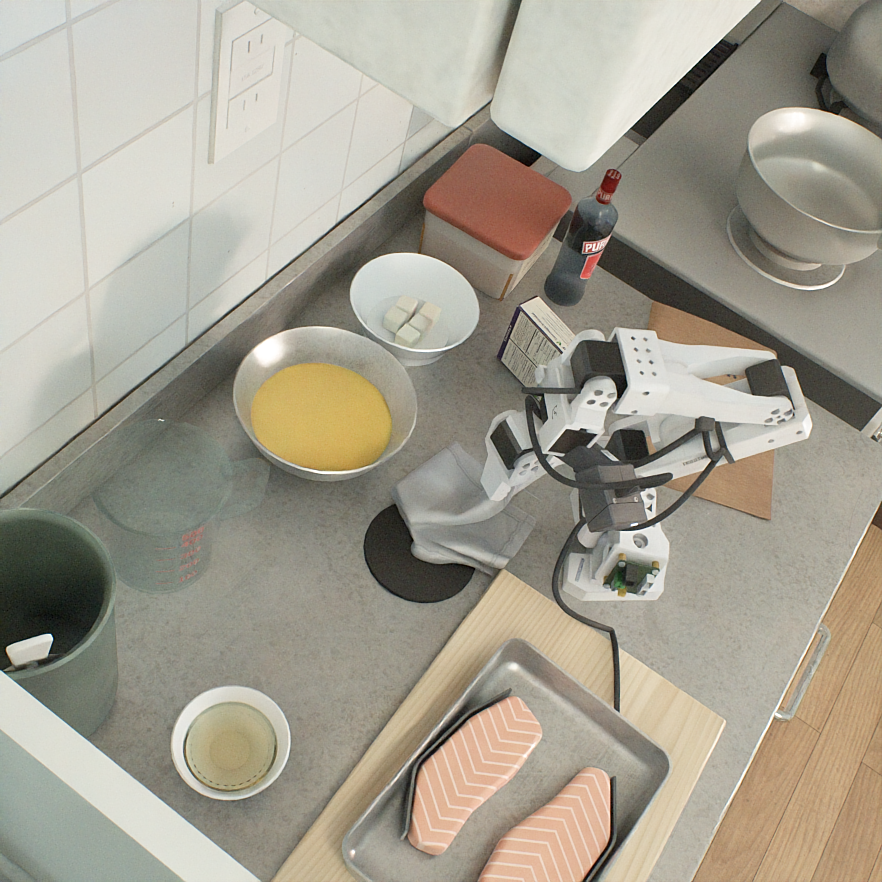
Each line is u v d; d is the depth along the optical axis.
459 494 0.933
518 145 1.291
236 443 0.922
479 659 0.838
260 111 0.771
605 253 1.205
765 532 0.989
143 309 0.802
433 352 0.975
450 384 1.009
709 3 0.152
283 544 0.877
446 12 0.142
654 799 0.771
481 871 0.744
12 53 0.545
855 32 1.317
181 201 0.760
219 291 0.890
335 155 0.926
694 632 0.912
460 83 0.148
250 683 0.805
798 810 1.717
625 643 0.892
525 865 0.731
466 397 1.004
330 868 0.727
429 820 0.734
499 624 0.859
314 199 0.941
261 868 0.733
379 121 0.962
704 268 1.168
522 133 0.150
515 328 0.998
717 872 1.632
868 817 1.735
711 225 1.212
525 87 0.145
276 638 0.829
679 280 1.172
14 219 0.620
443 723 0.773
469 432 0.982
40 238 0.650
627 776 0.806
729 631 0.920
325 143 0.897
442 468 0.945
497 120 0.151
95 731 0.761
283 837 0.748
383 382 0.943
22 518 0.686
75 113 0.612
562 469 0.980
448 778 0.753
